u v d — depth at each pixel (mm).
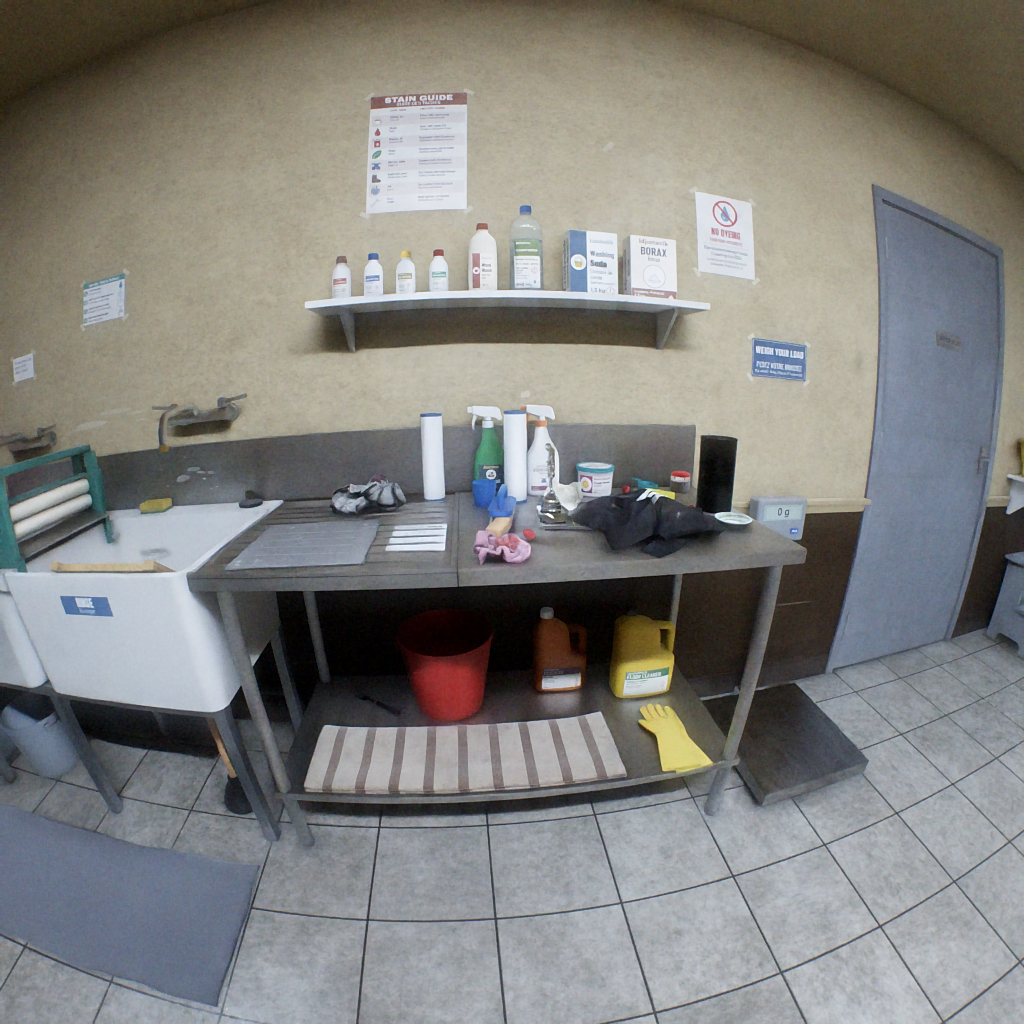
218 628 980
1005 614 1797
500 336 1362
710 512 1208
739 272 1350
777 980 692
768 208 1286
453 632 1559
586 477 1385
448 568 888
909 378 1509
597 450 1478
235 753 1030
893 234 1325
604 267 1212
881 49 906
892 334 1449
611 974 793
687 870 1062
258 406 1349
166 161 1054
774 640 1787
